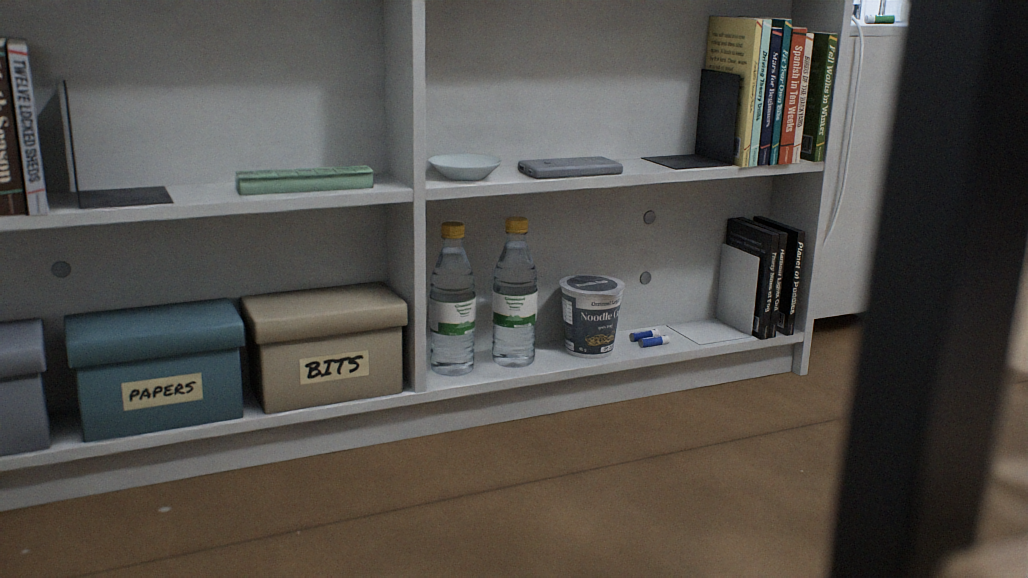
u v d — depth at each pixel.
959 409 0.323
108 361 1.147
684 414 1.466
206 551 1.093
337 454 1.318
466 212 1.411
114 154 1.193
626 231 1.536
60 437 1.183
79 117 1.165
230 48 1.214
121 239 1.224
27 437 1.140
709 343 1.539
